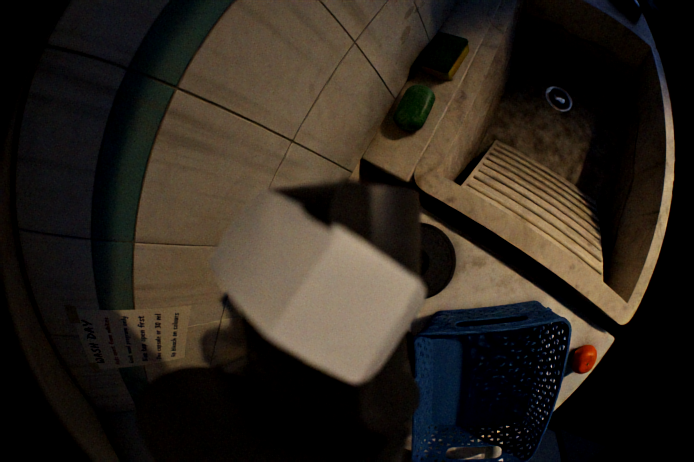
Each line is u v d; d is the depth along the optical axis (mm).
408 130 348
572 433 454
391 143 374
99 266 118
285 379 61
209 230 228
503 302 288
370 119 352
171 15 81
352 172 398
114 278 137
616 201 288
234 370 72
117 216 127
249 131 209
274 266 52
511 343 265
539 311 211
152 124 125
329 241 52
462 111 319
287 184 293
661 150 117
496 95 423
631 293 149
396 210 74
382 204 72
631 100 225
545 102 424
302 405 58
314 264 50
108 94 77
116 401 130
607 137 324
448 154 336
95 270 114
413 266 80
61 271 71
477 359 286
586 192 366
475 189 352
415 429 223
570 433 463
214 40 126
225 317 318
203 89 147
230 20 123
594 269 230
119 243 136
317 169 323
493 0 282
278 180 277
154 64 98
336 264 51
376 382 71
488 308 293
